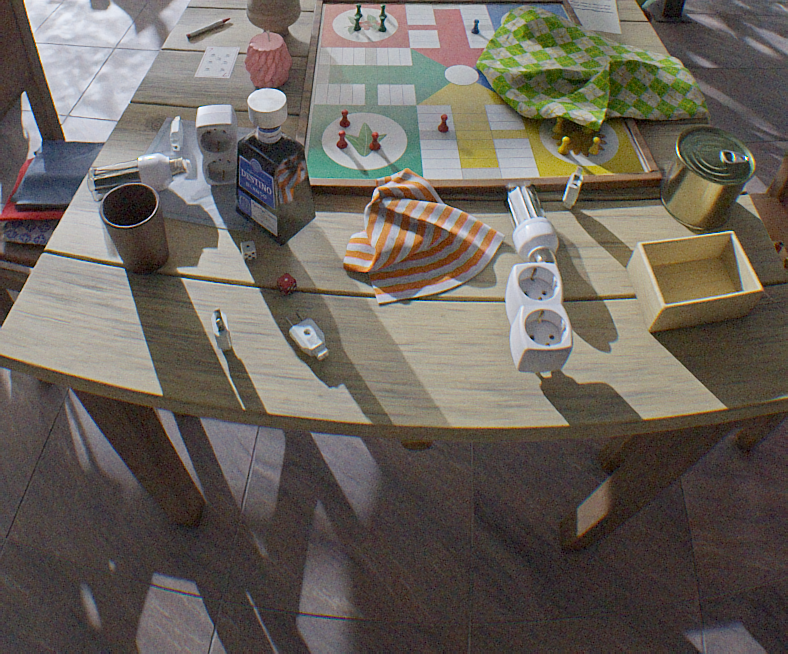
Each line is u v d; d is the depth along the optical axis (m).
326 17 1.101
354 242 0.658
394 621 0.728
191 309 0.592
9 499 0.921
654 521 0.803
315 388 0.508
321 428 0.483
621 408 0.447
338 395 0.500
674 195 0.638
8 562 0.799
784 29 2.285
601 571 0.743
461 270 0.616
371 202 0.679
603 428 0.438
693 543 0.737
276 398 0.500
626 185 0.692
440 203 0.694
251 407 0.492
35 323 0.569
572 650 0.620
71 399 1.151
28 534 0.859
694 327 0.505
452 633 0.693
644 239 0.620
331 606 0.762
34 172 1.156
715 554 0.702
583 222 0.657
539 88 0.871
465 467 0.990
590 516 0.728
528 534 0.842
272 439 1.080
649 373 0.472
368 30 1.054
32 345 0.544
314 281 0.621
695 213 0.613
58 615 0.719
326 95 0.900
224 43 1.057
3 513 0.891
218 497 0.965
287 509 0.941
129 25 2.632
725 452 0.886
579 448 0.983
